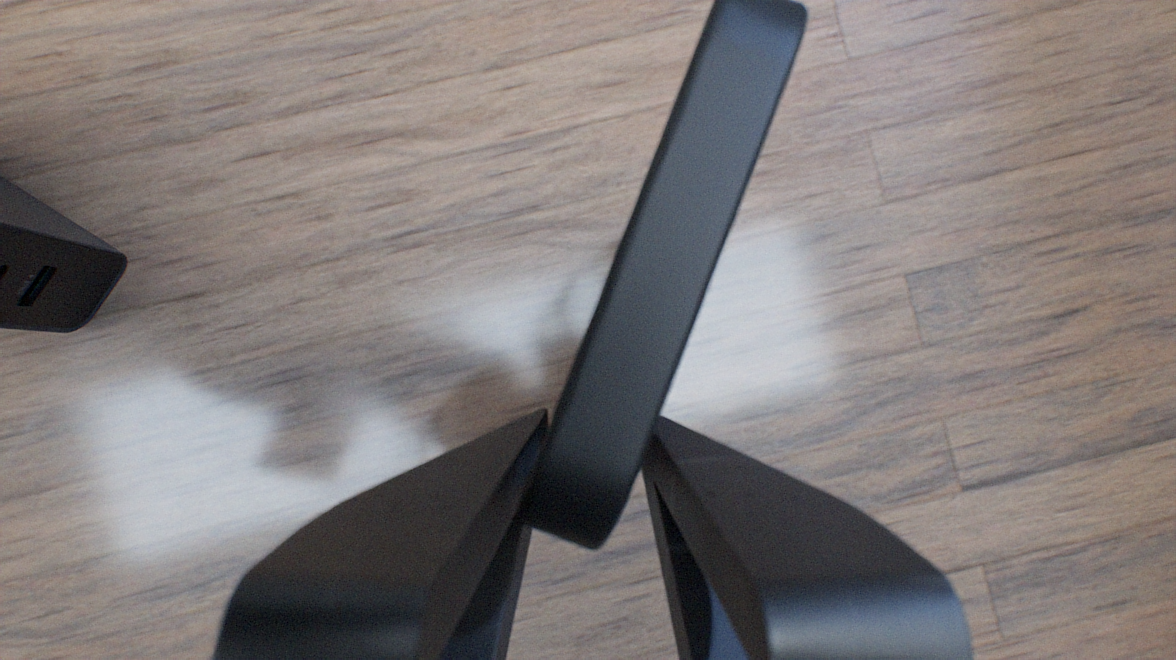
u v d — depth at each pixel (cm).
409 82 23.4
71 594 22.6
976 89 23.9
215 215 23.0
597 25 23.6
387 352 23.1
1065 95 24.0
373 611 6.9
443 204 23.3
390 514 8.8
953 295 23.6
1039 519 23.5
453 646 10.6
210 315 22.9
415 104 23.3
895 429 23.4
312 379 23.0
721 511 8.9
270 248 23.1
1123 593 23.5
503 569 11.5
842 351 23.5
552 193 23.4
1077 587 23.5
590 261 23.3
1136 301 23.8
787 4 8.6
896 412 23.5
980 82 23.9
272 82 23.2
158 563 22.7
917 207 23.7
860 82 23.8
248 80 23.2
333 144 23.2
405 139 23.3
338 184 23.2
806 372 23.4
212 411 22.8
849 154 23.7
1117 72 24.0
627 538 23.1
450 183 23.3
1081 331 23.7
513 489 11.1
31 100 23.0
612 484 8.1
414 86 23.4
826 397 23.4
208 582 22.7
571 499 8.2
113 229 22.9
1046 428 23.6
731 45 8.2
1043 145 23.9
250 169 23.1
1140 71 24.0
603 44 23.6
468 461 10.9
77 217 22.9
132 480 22.7
